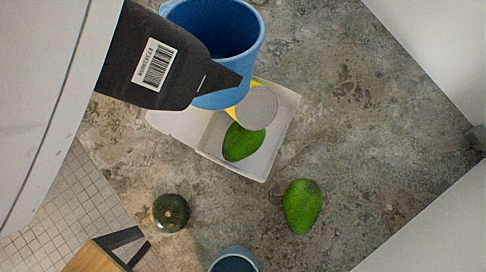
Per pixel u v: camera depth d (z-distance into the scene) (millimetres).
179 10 295
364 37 672
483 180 549
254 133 576
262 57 667
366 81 656
